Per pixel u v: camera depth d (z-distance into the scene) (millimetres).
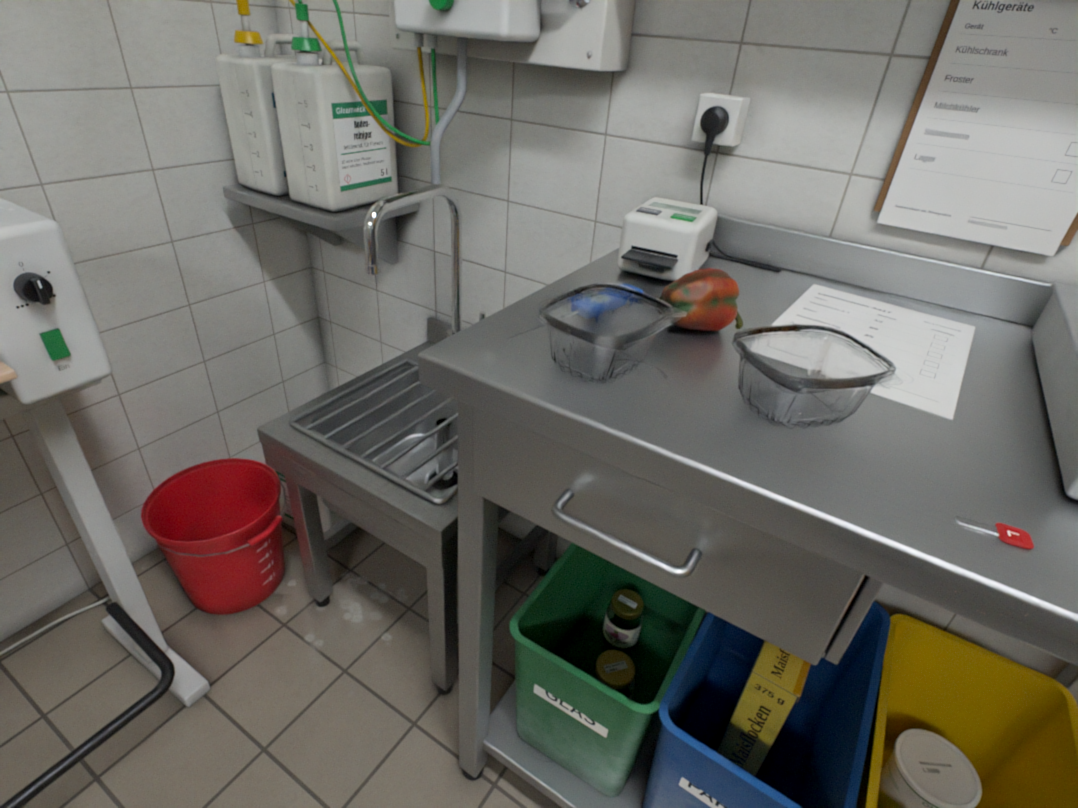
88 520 1016
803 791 957
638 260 809
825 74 820
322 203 1169
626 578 1275
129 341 1290
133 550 1468
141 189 1208
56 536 1300
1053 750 845
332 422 1220
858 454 520
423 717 1199
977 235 795
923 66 761
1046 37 683
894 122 801
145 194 1218
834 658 554
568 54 902
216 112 1281
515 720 1086
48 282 723
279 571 1431
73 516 1034
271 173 1218
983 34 711
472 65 1107
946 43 732
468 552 785
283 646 1312
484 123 1145
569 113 1044
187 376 1432
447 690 1236
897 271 860
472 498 730
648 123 978
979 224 789
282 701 1208
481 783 1102
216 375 1497
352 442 1094
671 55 916
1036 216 754
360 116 1141
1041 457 535
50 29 1007
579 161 1072
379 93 1161
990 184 766
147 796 1048
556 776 1009
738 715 919
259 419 1657
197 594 1322
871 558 442
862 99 810
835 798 771
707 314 682
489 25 846
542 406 559
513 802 1079
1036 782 852
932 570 420
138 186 1202
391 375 1327
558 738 977
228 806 1044
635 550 551
